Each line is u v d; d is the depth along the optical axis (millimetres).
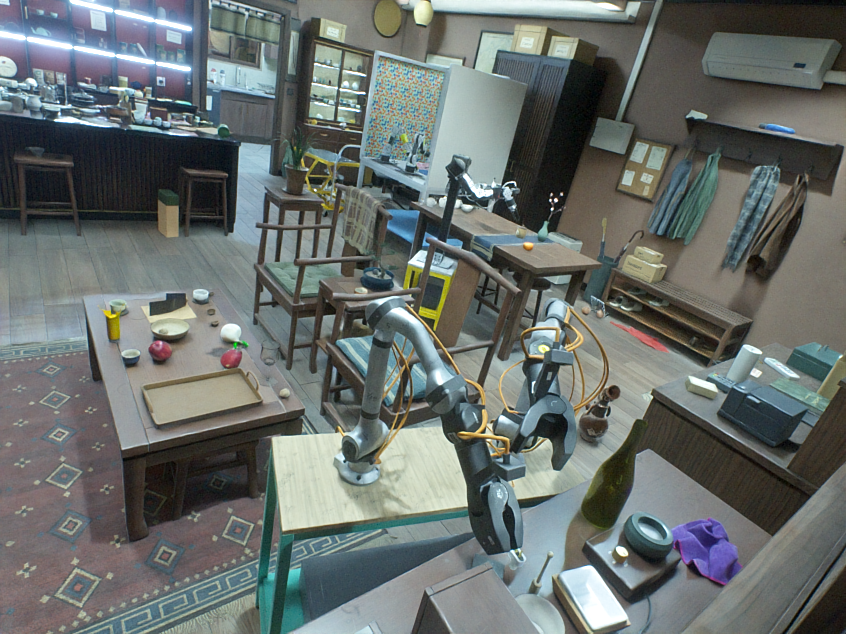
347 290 2560
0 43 4920
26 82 4802
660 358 4102
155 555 1671
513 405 2987
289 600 1480
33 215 3962
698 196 4187
